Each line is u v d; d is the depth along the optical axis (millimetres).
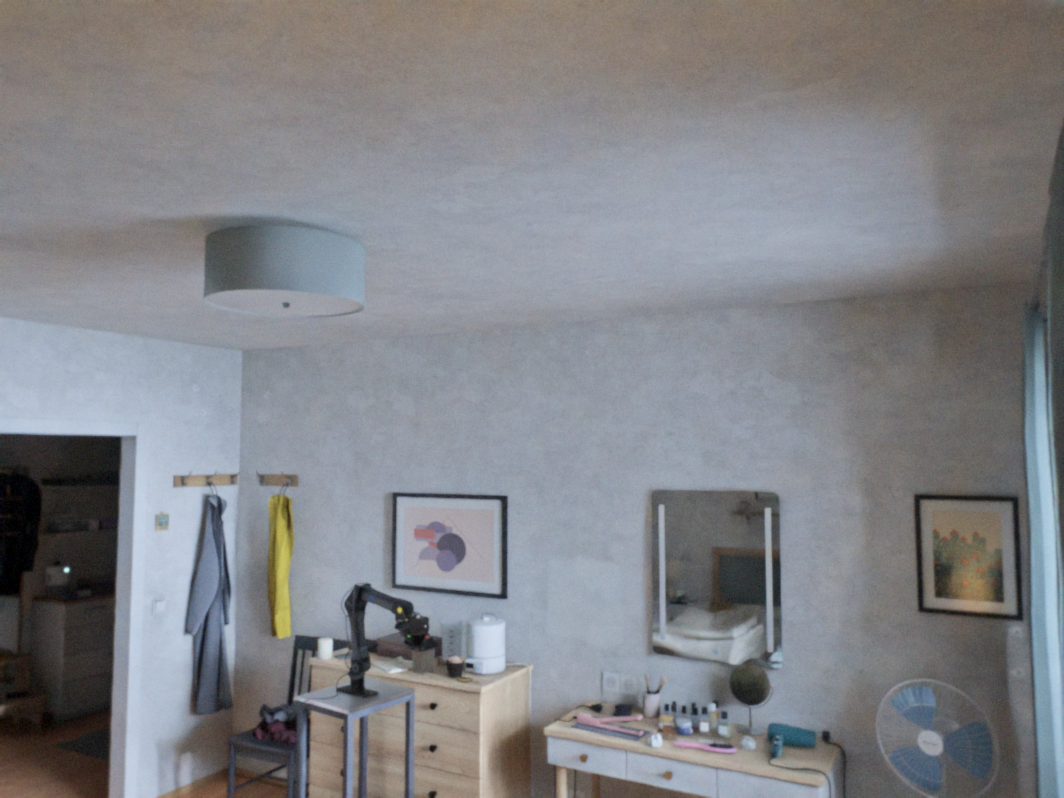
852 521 3257
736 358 3524
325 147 1698
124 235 2382
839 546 3275
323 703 3372
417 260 2685
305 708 3438
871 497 3228
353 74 1372
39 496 5903
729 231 2334
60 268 2805
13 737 5452
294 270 2155
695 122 1569
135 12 1180
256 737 4127
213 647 4588
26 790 4592
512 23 1210
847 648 3237
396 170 1835
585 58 1316
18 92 1441
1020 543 2974
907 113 1527
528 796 3835
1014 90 1430
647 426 3703
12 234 2372
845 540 3265
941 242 2452
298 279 2158
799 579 3342
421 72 1365
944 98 1463
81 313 3699
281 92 1441
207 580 4588
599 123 1574
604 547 3770
